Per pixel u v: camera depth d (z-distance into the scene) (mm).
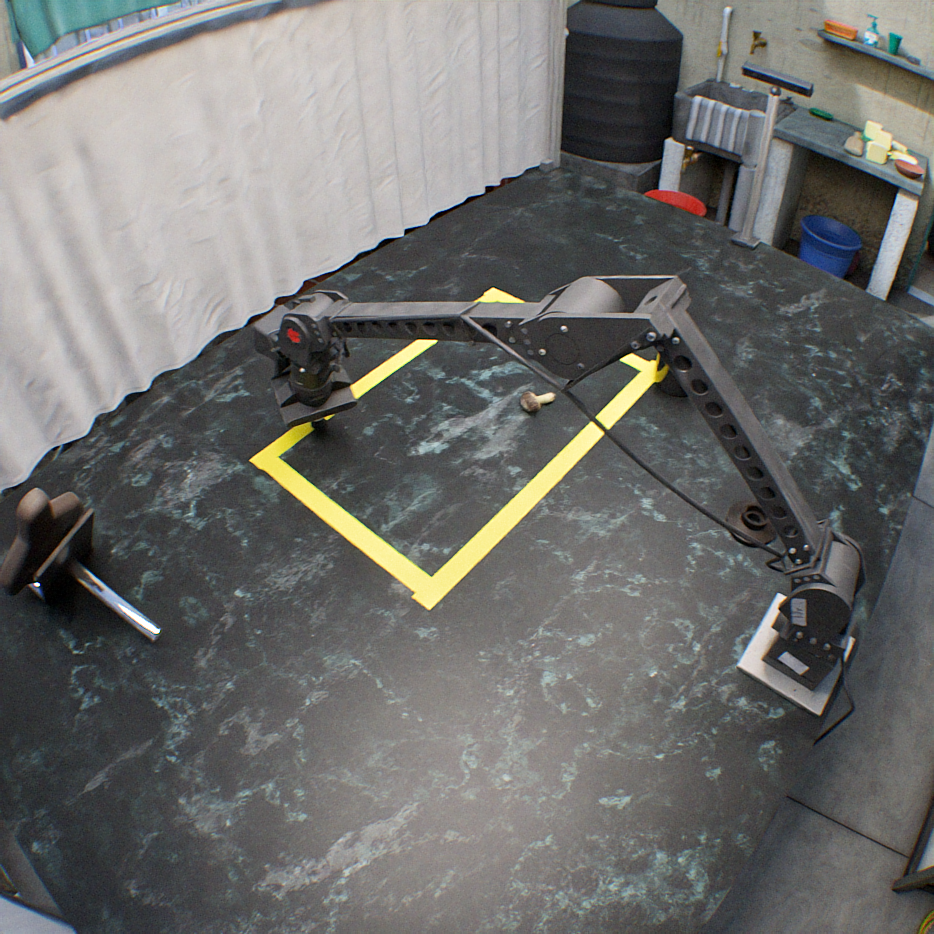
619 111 2721
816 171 2838
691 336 569
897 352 1215
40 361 915
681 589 846
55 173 785
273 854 605
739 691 740
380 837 628
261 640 795
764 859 1214
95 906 527
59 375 960
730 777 664
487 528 919
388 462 1004
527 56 1515
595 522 924
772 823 1275
